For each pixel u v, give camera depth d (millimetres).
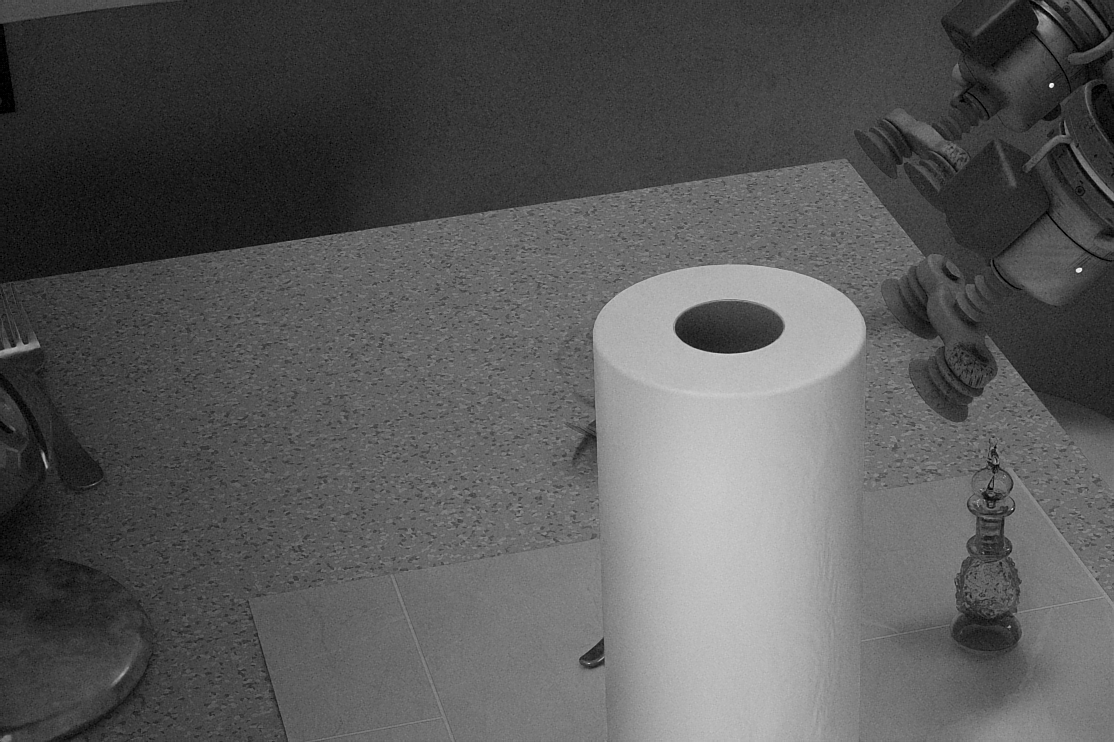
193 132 1977
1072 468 1378
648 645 1072
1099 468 2048
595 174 2070
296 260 1598
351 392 1468
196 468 1409
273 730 1221
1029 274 1151
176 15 1933
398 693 1239
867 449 1400
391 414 1447
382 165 2024
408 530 1353
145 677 1258
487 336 1514
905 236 1594
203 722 1228
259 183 2007
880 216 1617
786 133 2093
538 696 1233
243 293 1566
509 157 2046
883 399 1441
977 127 2130
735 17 2037
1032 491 1361
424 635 1276
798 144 2100
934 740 1195
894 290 1217
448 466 1402
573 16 2005
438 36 1987
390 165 2026
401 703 1232
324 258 1598
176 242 2014
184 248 2017
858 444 1050
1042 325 2231
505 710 1225
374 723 1221
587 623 1279
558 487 1381
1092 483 1365
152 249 2012
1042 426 1412
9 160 1953
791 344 1033
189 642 1280
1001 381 1452
